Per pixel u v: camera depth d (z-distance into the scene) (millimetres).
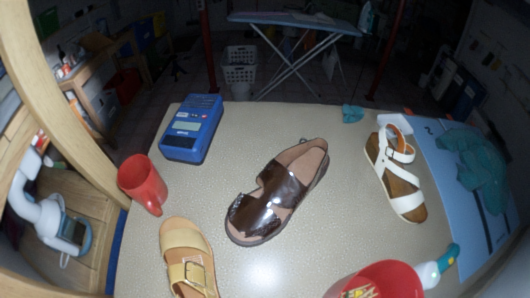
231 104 563
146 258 289
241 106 557
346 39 3056
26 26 74
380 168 394
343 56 2847
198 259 289
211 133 457
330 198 384
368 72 2564
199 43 3062
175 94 2075
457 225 300
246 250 318
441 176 401
